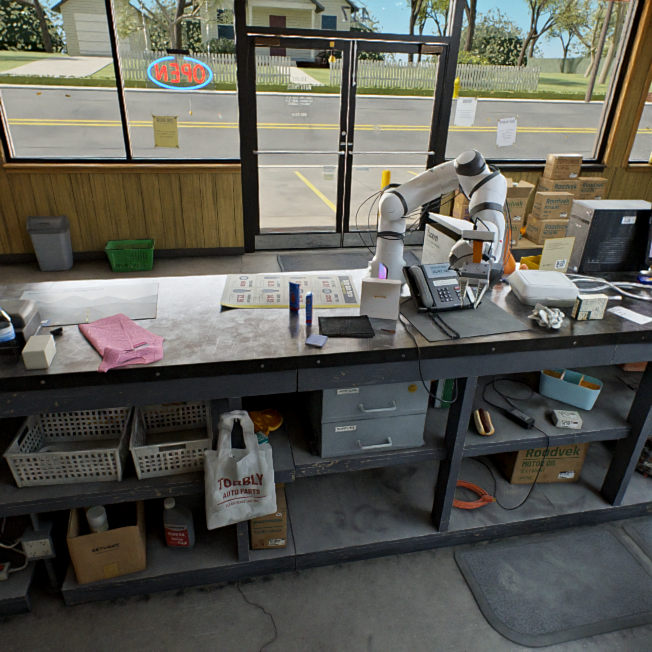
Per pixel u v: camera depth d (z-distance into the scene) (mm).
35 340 1518
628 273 2392
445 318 1883
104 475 1769
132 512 2163
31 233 4629
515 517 2233
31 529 1827
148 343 1639
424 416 1926
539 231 5214
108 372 1504
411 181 1980
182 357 1577
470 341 1736
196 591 1973
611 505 2316
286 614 1904
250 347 1647
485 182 1763
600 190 5676
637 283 2280
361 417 1866
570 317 1936
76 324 1746
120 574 1915
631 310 2014
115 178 4843
